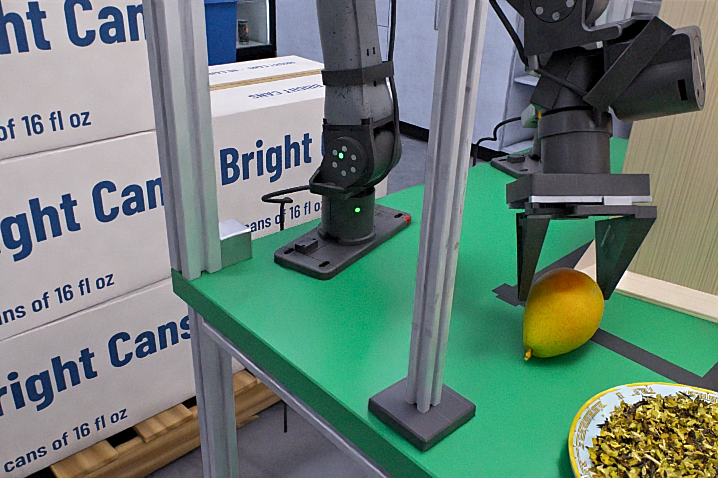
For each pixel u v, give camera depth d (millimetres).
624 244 542
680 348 593
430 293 441
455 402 497
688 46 474
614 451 443
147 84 1224
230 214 1484
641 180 526
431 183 412
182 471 1508
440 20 370
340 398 514
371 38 651
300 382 549
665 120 611
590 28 536
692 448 432
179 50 567
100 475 1377
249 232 697
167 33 554
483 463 459
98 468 1367
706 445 434
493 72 3234
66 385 1307
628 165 644
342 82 649
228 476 819
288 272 689
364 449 503
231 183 1455
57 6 1066
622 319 633
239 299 638
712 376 558
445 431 476
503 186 935
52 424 1318
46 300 1220
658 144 622
